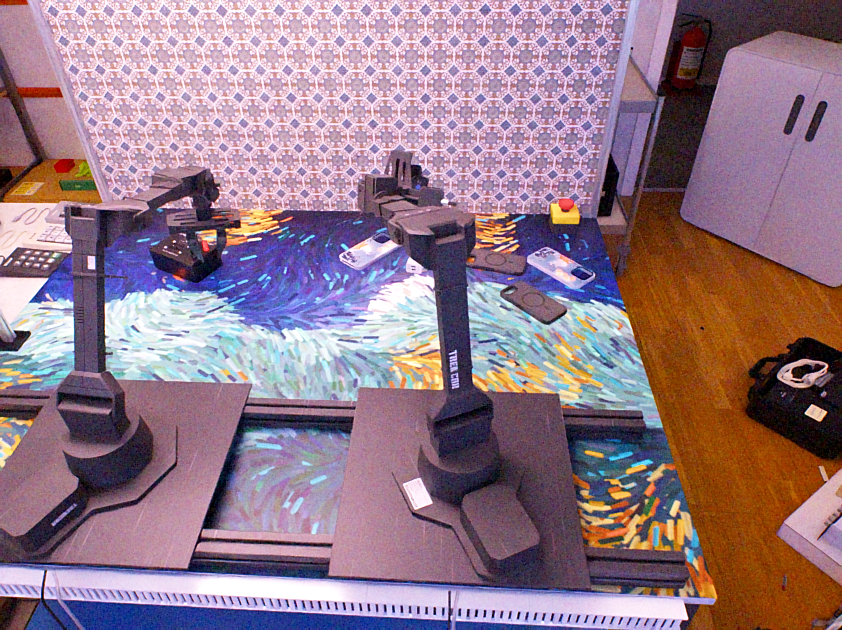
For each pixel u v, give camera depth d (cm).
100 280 96.6
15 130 345.8
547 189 172.2
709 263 300.2
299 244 167.5
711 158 302.3
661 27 294.1
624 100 245.1
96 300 96.1
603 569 92.3
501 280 153.6
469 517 92.5
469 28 146.8
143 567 93.5
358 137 165.8
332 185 175.4
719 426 224.0
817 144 262.8
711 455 214.4
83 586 96.2
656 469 110.4
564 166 167.5
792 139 269.8
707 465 211.3
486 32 147.1
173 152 171.9
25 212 201.0
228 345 137.3
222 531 98.2
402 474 103.9
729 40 457.3
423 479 102.4
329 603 94.7
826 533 181.4
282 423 118.3
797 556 185.9
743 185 295.2
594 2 141.6
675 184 360.0
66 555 94.9
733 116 285.7
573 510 99.2
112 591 96.6
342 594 94.6
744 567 183.6
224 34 151.0
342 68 154.5
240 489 108.8
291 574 96.8
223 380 129.1
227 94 160.5
